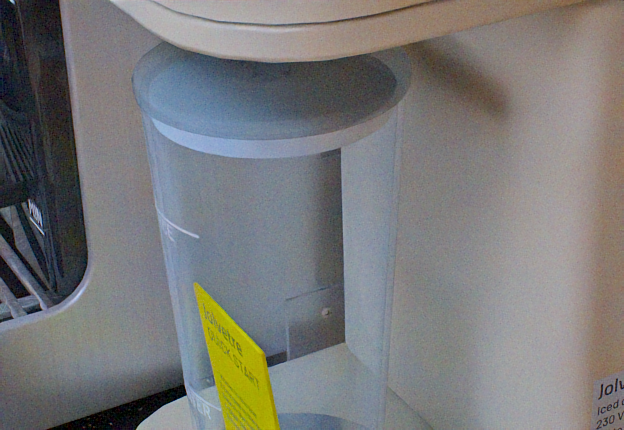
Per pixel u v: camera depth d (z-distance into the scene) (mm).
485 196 490
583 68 429
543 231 464
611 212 455
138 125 555
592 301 468
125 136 554
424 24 389
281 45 378
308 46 378
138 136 557
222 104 454
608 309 473
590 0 420
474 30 470
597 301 469
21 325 565
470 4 394
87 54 532
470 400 537
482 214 495
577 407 487
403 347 575
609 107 436
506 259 489
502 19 402
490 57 466
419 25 388
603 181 448
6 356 567
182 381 616
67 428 613
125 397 605
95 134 547
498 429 524
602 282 466
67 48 529
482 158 486
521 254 480
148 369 605
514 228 479
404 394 585
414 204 536
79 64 532
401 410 586
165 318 599
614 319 477
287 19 374
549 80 440
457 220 511
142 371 604
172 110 451
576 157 443
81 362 586
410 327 565
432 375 559
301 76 472
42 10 586
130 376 602
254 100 456
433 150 514
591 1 420
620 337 482
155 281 588
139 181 566
